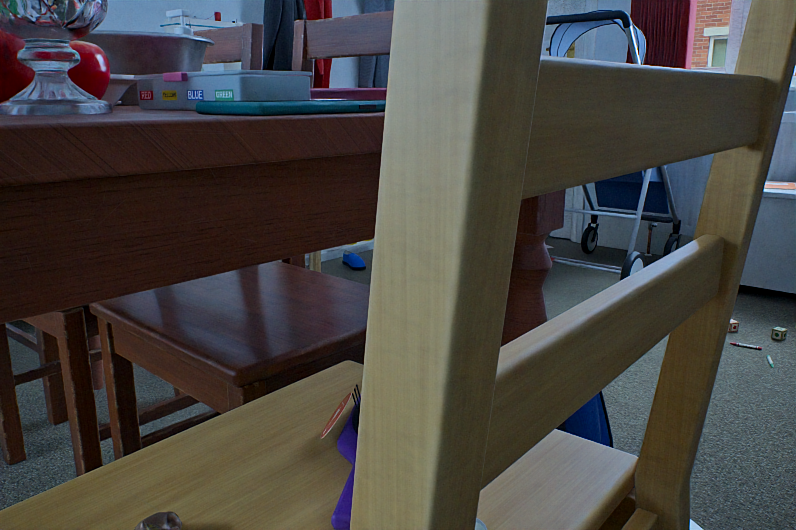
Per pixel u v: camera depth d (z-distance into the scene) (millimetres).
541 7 173
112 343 1053
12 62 530
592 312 307
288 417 664
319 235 536
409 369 195
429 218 180
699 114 336
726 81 366
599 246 3452
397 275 191
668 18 2954
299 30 1226
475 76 163
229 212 467
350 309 1000
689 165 3013
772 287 2497
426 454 198
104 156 355
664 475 540
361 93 611
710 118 353
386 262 193
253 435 629
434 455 196
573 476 560
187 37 982
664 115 295
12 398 1390
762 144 449
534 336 276
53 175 337
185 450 602
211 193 454
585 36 3311
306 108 465
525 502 524
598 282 2786
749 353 2015
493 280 192
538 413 270
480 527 473
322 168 527
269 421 656
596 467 573
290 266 1254
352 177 553
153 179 420
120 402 1080
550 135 214
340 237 554
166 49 974
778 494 1302
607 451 599
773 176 2800
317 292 1087
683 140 322
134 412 1101
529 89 179
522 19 167
